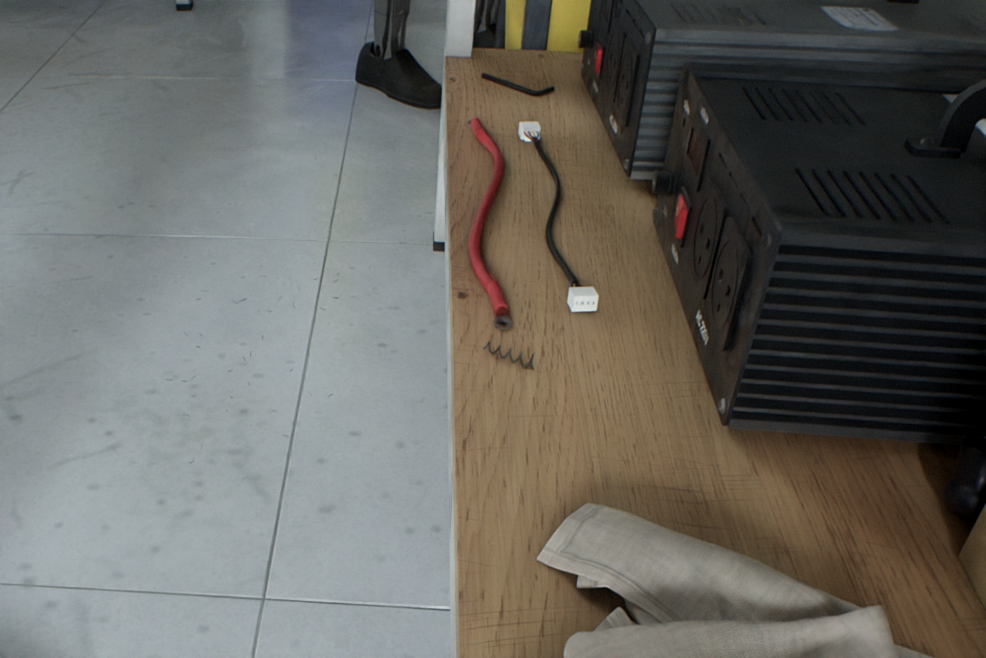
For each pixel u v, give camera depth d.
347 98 1.526
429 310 1.039
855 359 0.476
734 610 0.412
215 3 1.952
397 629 0.709
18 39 1.791
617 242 0.685
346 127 1.433
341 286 1.078
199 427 0.889
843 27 0.700
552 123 0.855
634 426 0.525
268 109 1.492
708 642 0.387
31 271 1.113
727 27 0.680
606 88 0.806
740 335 0.488
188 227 1.190
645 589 0.420
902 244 0.437
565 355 0.576
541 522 0.469
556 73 0.957
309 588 0.740
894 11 0.736
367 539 0.779
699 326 0.562
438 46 1.727
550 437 0.518
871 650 0.384
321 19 1.858
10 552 0.771
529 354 0.577
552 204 0.730
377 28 1.504
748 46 0.683
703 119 0.570
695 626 0.390
